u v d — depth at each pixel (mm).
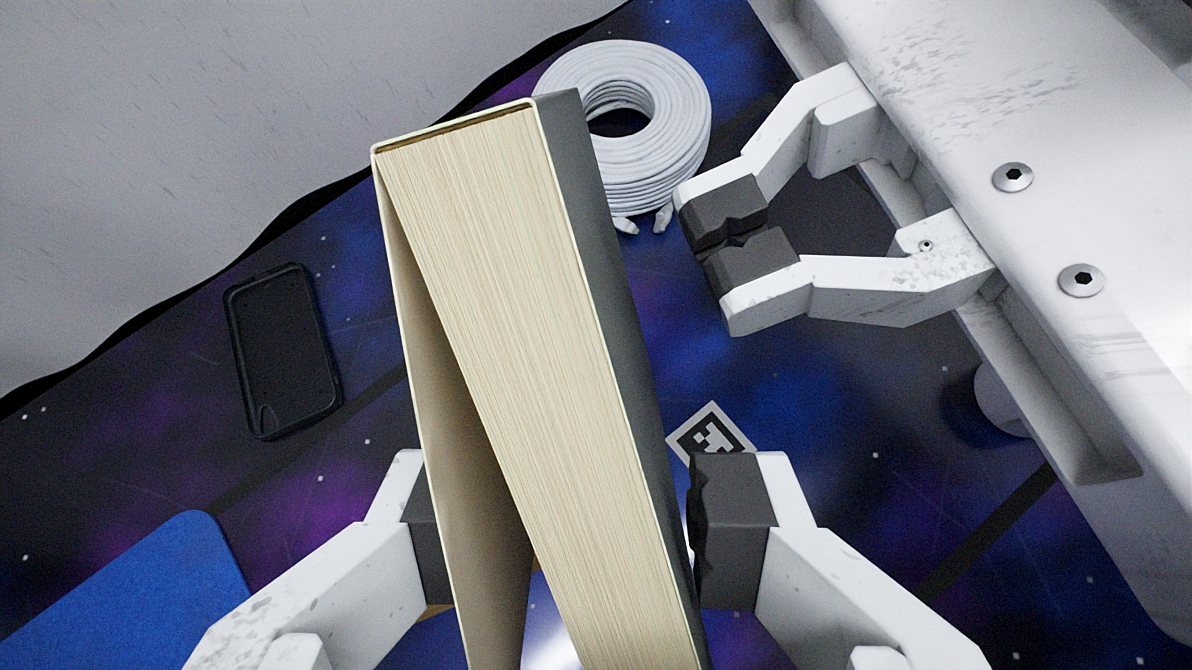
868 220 505
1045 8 110
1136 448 86
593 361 54
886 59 116
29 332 472
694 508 93
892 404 445
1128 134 98
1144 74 100
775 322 129
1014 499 413
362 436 473
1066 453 109
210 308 530
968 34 112
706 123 497
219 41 409
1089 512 105
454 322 53
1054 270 94
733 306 117
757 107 560
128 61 390
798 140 131
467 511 75
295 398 487
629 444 58
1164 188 93
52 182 398
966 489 418
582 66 526
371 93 516
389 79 518
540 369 55
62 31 355
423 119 577
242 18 404
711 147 547
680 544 105
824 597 69
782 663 388
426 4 494
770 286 116
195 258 517
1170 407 84
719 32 599
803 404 451
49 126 377
